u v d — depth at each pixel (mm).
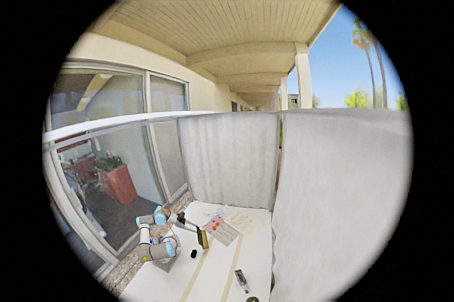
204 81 3211
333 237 139
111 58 731
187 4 710
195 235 786
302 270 192
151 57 1322
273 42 1663
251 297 302
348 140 154
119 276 519
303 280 156
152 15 720
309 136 343
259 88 5686
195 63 2185
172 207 1978
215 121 918
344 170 164
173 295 304
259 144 879
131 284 277
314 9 588
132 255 888
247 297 321
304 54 1550
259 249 641
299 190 409
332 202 188
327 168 224
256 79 3791
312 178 303
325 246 152
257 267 509
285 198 635
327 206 204
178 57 1943
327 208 202
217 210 1072
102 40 505
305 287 131
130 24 701
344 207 142
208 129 950
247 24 1228
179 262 541
